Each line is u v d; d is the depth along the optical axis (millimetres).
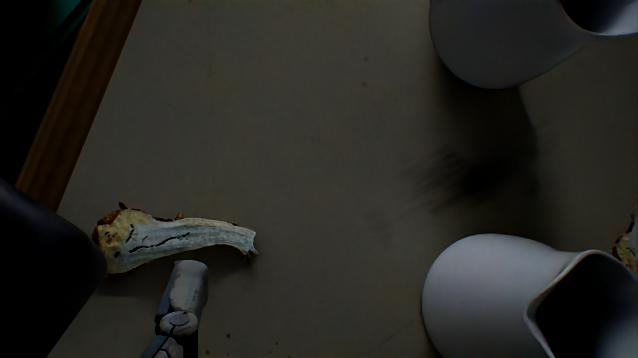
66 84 253
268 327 275
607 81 369
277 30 289
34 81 983
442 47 298
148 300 257
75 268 71
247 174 278
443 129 321
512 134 338
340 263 292
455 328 264
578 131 357
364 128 303
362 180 300
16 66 941
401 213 307
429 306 280
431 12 301
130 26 263
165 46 268
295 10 294
